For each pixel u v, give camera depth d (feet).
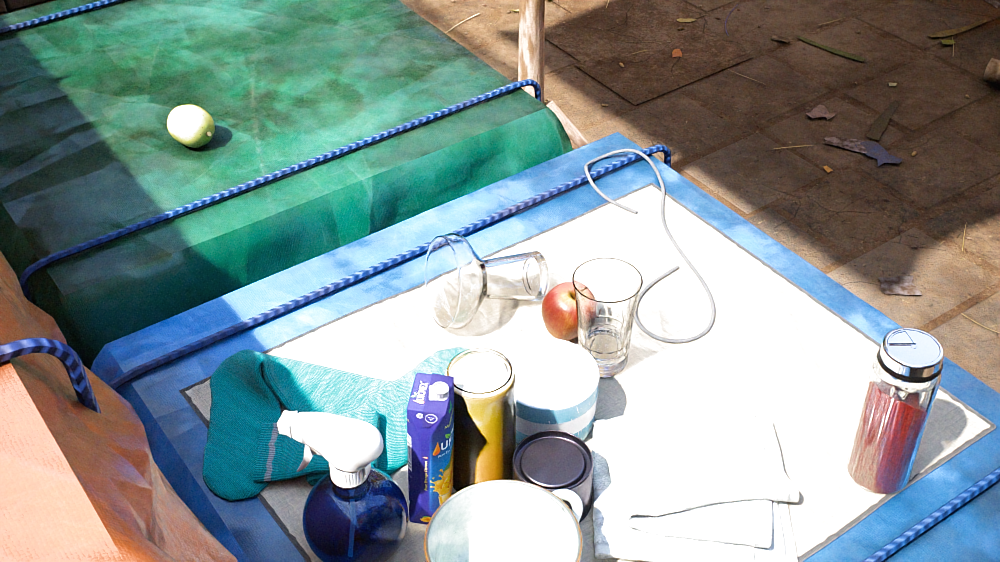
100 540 1.972
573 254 4.736
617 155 5.277
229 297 4.561
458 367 3.574
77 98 5.935
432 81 6.033
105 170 5.451
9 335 2.414
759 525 3.614
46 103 5.898
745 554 3.568
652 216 4.921
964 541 3.653
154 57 6.242
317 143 5.609
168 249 5.001
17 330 2.461
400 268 4.685
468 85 6.000
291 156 5.528
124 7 6.673
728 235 4.824
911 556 3.610
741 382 4.178
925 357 3.454
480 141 5.658
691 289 4.565
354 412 3.937
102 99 5.926
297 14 6.597
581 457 3.675
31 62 6.206
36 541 1.975
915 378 3.449
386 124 5.730
